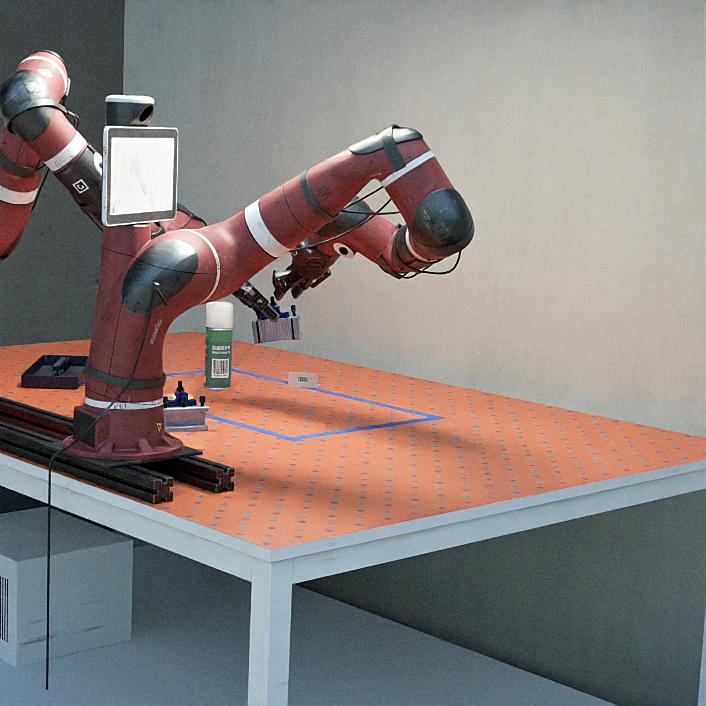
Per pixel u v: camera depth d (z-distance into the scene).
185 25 4.541
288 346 4.308
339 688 3.413
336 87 4.088
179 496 2.549
